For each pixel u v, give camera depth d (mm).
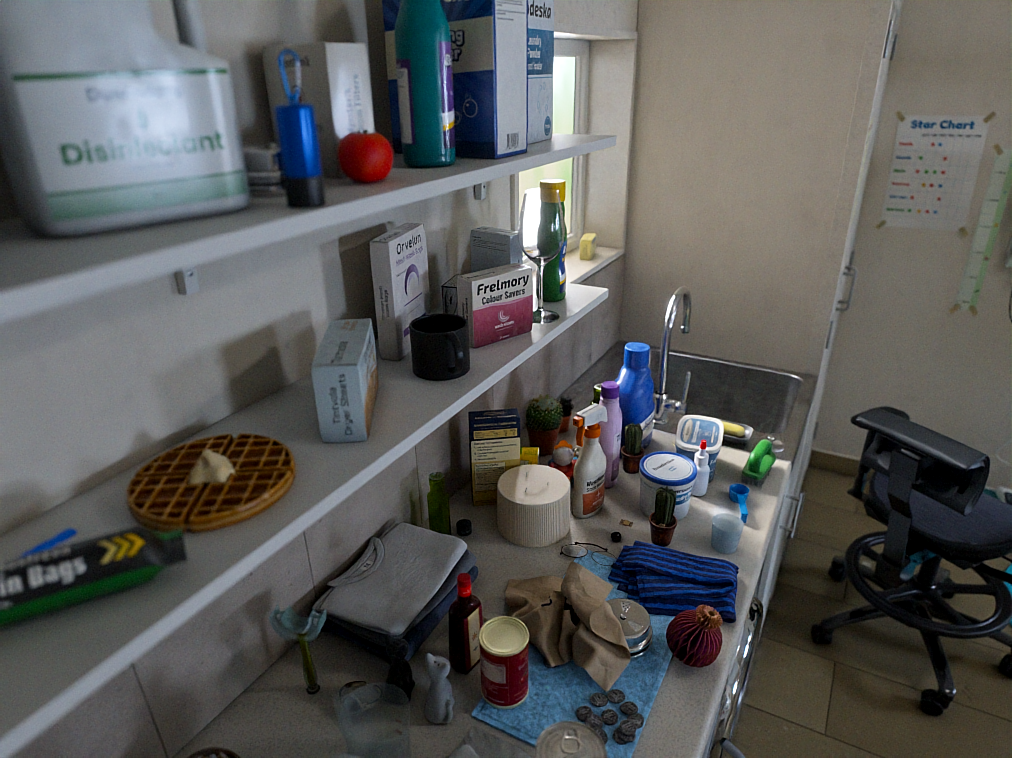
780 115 1798
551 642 1059
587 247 1985
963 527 1853
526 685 982
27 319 650
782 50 1737
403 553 1177
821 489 3015
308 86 772
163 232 550
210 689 949
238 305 873
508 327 1121
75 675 507
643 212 2090
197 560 628
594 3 1622
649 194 2059
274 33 835
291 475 738
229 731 950
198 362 836
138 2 513
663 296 2164
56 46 486
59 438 701
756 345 2074
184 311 804
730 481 1507
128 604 576
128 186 548
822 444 3123
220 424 872
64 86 497
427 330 1030
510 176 1431
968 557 1818
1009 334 2579
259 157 684
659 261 2125
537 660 1055
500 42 890
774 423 2099
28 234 556
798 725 1934
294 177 620
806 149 1799
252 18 803
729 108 1854
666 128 1958
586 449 1344
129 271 475
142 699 848
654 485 1343
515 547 1313
